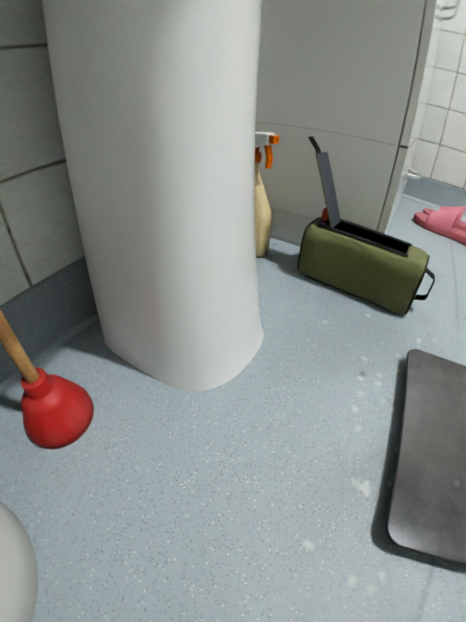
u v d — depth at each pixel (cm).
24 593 17.4
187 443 33.6
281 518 27.3
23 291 36.5
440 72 81.8
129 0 14.5
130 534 25.2
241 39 19.7
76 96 21.9
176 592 21.5
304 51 44.9
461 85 80.3
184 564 23.5
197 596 21.3
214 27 17.2
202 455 32.5
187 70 18.5
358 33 38.3
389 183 53.3
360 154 52.1
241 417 36.6
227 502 28.5
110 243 31.1
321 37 41.8
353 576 22.5
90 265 36.2
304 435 34.8
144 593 21.1
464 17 64.4
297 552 24.6
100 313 41.0
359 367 43.2
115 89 19.6
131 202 26.1
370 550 24.3
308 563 23.7
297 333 48.5
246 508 28.1
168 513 27.3
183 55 17.6
